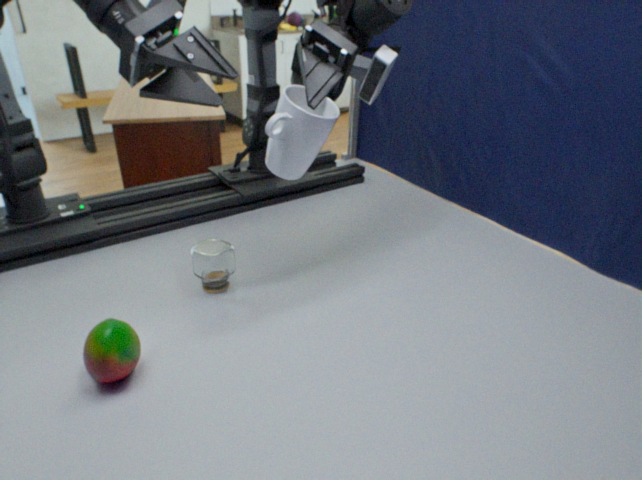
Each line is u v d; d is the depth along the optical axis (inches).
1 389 22.01
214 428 20.49
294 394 22.29
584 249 33.12
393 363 24.30
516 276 31.91
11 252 30.15
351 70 26.32
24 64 152.26
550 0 30.70
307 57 24.67
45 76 156.95
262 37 34.98
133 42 19.62
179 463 18.97
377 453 19.65
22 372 22.98
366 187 44.74
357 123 49.79
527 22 32.37
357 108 48.96
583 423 21.33
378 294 29.59
